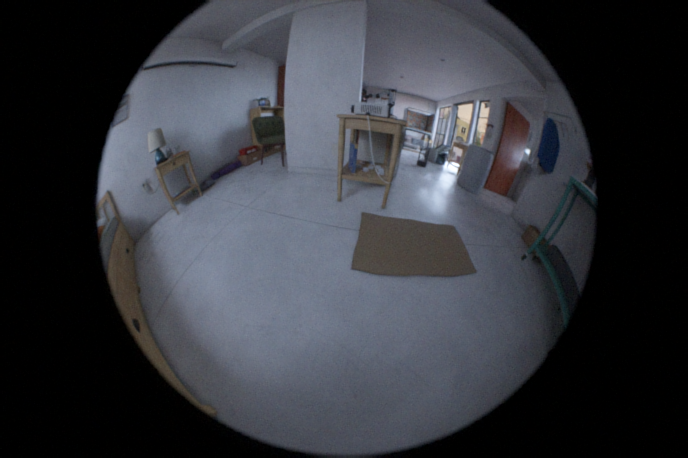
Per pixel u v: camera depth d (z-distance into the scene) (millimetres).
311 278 508
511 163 1335
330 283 498
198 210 769
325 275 528
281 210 880
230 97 1119
